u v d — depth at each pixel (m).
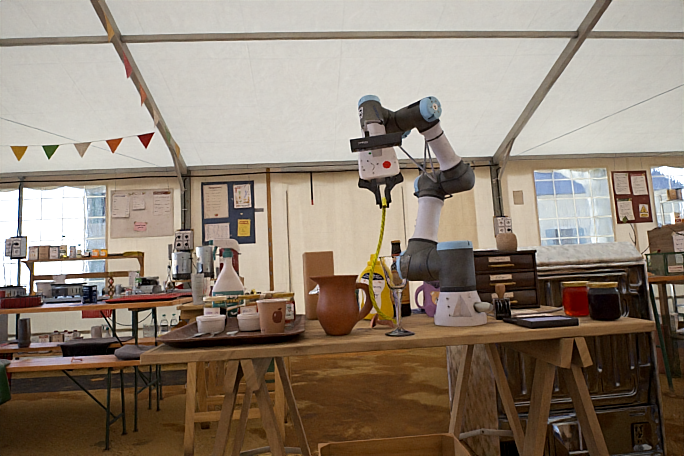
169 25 3.526
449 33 3.713
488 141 5.397
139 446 2.345
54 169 5.290
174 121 4.636
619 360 1.823
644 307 1.872
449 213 5.607
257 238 5.428
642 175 5.845
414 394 3.084
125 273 5.114
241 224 5.407
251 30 3.636
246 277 5.363
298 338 0.972
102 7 3.000
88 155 5.063
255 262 5.391
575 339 0.910
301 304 5.360
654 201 5.834
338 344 0.886
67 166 5.253
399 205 5.584
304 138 5.053
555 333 0.919
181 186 5.233
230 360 0.866
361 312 1.022
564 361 0.903
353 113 4.687
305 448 1.345
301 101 4.456
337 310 0.963
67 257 5.105
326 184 5.554
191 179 5.443
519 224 5.676
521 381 1.795
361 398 3.055
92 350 2.997
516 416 1.399
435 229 1.205
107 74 3.953
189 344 0.903
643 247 5.755
